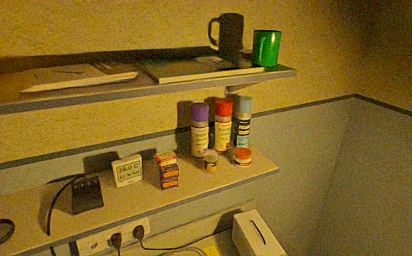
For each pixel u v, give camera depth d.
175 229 1.077
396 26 1.083
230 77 0.623
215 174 0.823
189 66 0.654
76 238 0.609
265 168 0.860
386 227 1.291
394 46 1.105
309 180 1.445
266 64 0.722
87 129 0.751
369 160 1.305
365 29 1.136
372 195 1.327
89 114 0.736
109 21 0.662
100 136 0.778
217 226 1.184
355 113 1.326
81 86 0.520
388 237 1.291
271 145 1.166
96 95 0.495
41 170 0.739
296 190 1.425
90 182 0.735
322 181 1.517
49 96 0.468
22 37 0.594
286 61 0.999
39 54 0.623
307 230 1.694
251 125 1.055
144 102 0.798
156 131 0.861
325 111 1.248
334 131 1.357
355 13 1.065
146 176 0.806
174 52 0.776
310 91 1.137
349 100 1.303
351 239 1.498
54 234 0.599
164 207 0.698
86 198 0.668
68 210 0.668
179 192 0.741
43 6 0.588
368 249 1.408
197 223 1.111
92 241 0.899
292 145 1.238
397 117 1.147
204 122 0.821
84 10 0.628
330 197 1.580
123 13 0.670
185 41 0.778
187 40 0.780
